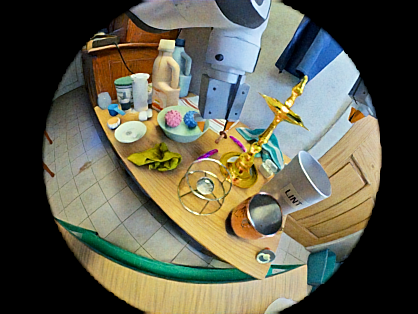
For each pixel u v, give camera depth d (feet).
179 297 0.635
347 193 1.207
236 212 0.685
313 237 2.105
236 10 0.169
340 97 0.823
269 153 1.352
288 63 1.032
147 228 2.015
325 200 1.572
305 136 1.396
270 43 0.998
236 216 0.664
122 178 2.484
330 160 1.270
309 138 1.369
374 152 0.669
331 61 0.662
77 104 3.407
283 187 0.764
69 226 0.755
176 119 1.177
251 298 0.722
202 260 1.912
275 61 1.117
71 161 2.031
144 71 1.638
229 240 0.721
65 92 3.474
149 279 0.686
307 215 1.989
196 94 2.146
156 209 2.347
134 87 1.060
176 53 1.370
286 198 0.738
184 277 1.302
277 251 2.340
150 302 0.496
